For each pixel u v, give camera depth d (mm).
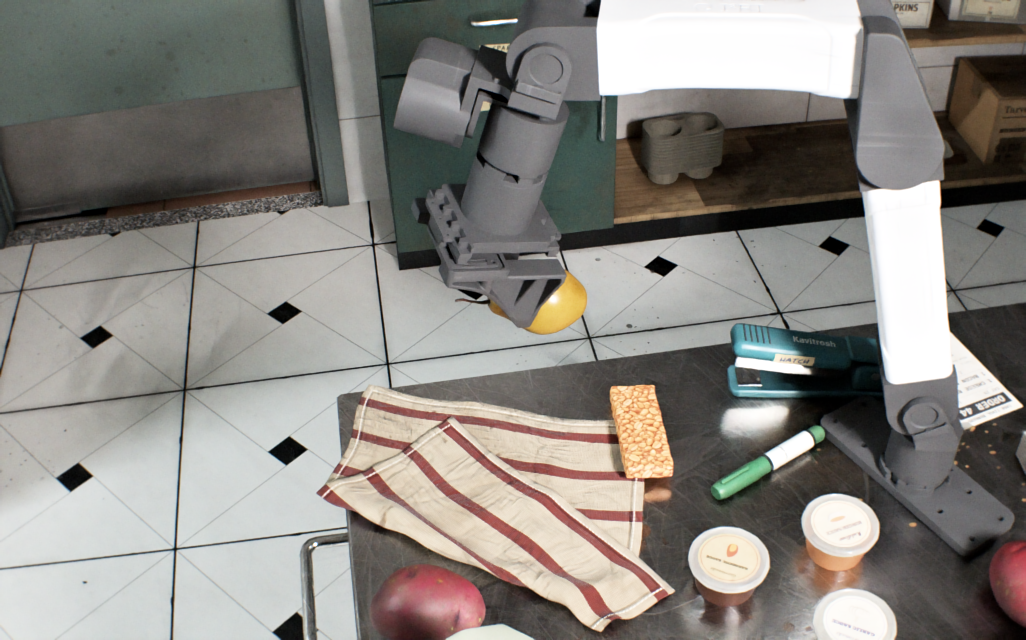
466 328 2609
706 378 1152
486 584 961
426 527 987
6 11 2586
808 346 1100
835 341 1113
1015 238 2860
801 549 984
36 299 2712
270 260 2815
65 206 2960
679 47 772
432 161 2527
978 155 2945
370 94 2810
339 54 2725
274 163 3008
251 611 2016
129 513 2191
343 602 2033
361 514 1007
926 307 890
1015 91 2832
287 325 2624
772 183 2856
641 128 3018
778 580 959
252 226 2928
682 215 2775
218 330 2613
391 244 2858
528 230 900
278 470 2280
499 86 806
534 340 2575
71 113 2796
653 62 779
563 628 926
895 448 1007
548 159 852
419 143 2491
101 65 2731
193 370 2510
